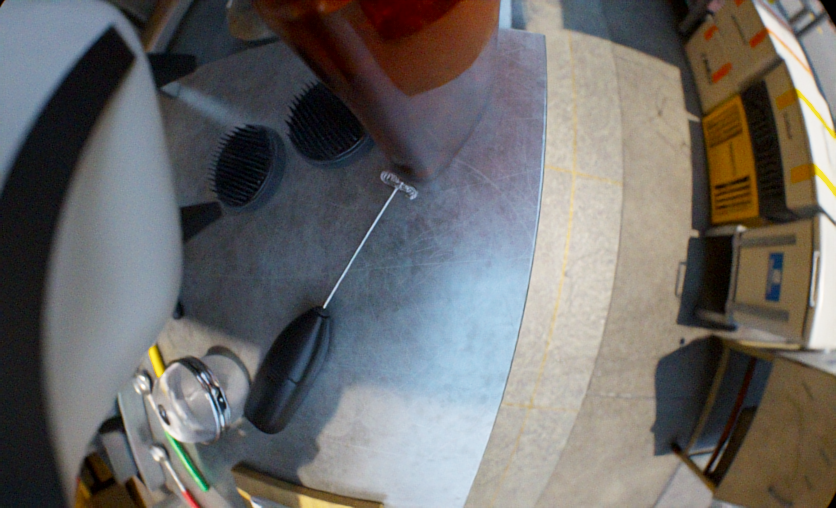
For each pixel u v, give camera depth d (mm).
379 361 193
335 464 201
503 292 176
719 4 442
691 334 812
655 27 792
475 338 180
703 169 790
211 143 228
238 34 271
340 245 198
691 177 810
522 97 172
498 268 177
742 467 330
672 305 840
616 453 872
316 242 202
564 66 923
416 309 187
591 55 892
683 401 805
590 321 921
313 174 203
